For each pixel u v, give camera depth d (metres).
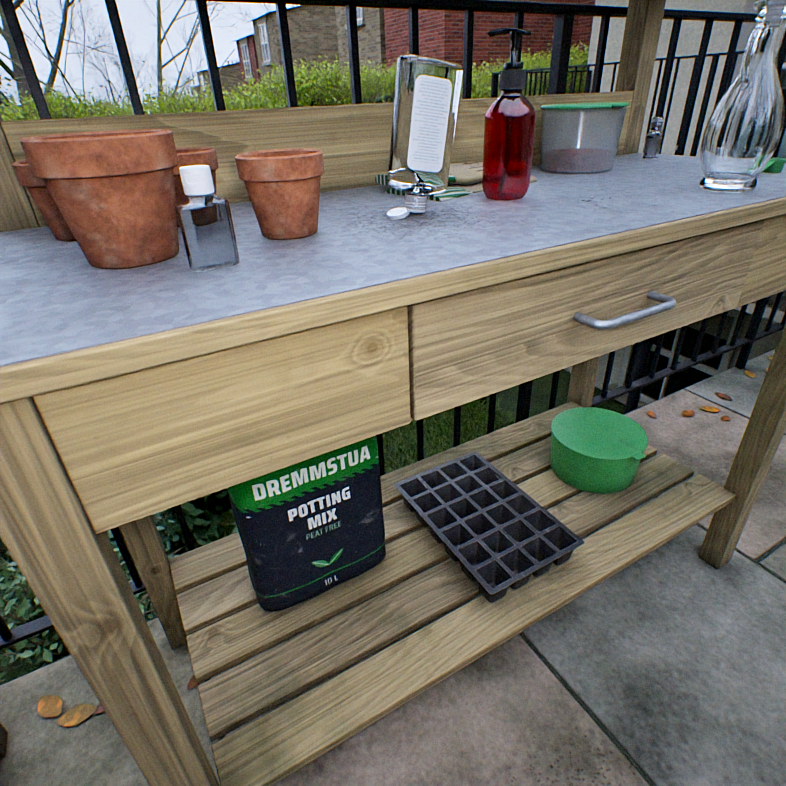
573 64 6.210
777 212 0.642
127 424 0.361
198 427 0.389
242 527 0.788
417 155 0.588
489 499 1.066
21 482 0.337
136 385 0.353
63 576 0.380
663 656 1.019
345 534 0.878
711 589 1.149
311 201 0.532
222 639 0.846
